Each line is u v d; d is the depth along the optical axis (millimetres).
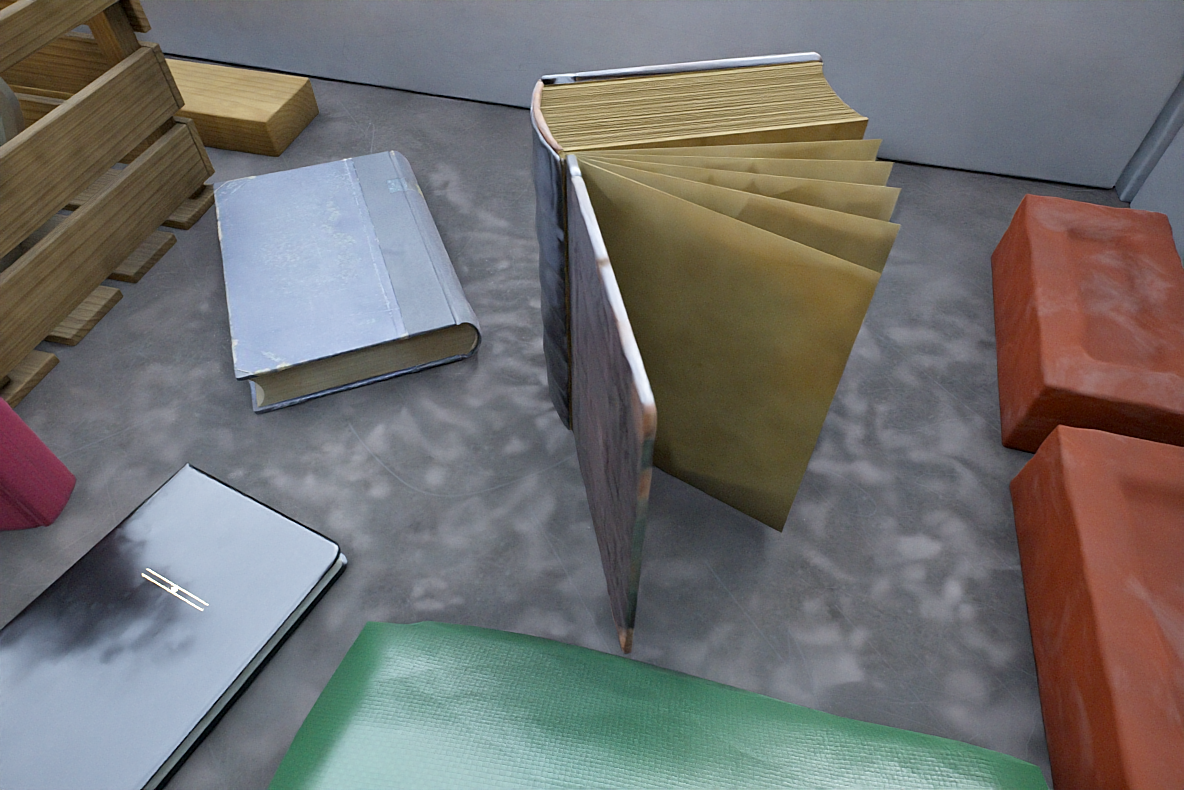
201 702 375
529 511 471
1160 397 452
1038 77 644
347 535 459
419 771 316
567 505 474
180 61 777
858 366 555
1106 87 637
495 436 510
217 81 751
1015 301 549
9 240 498
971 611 430
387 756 322
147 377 543
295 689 398
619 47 718
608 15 698
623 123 377
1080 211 574
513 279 617
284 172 648
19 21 481
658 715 353
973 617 427
